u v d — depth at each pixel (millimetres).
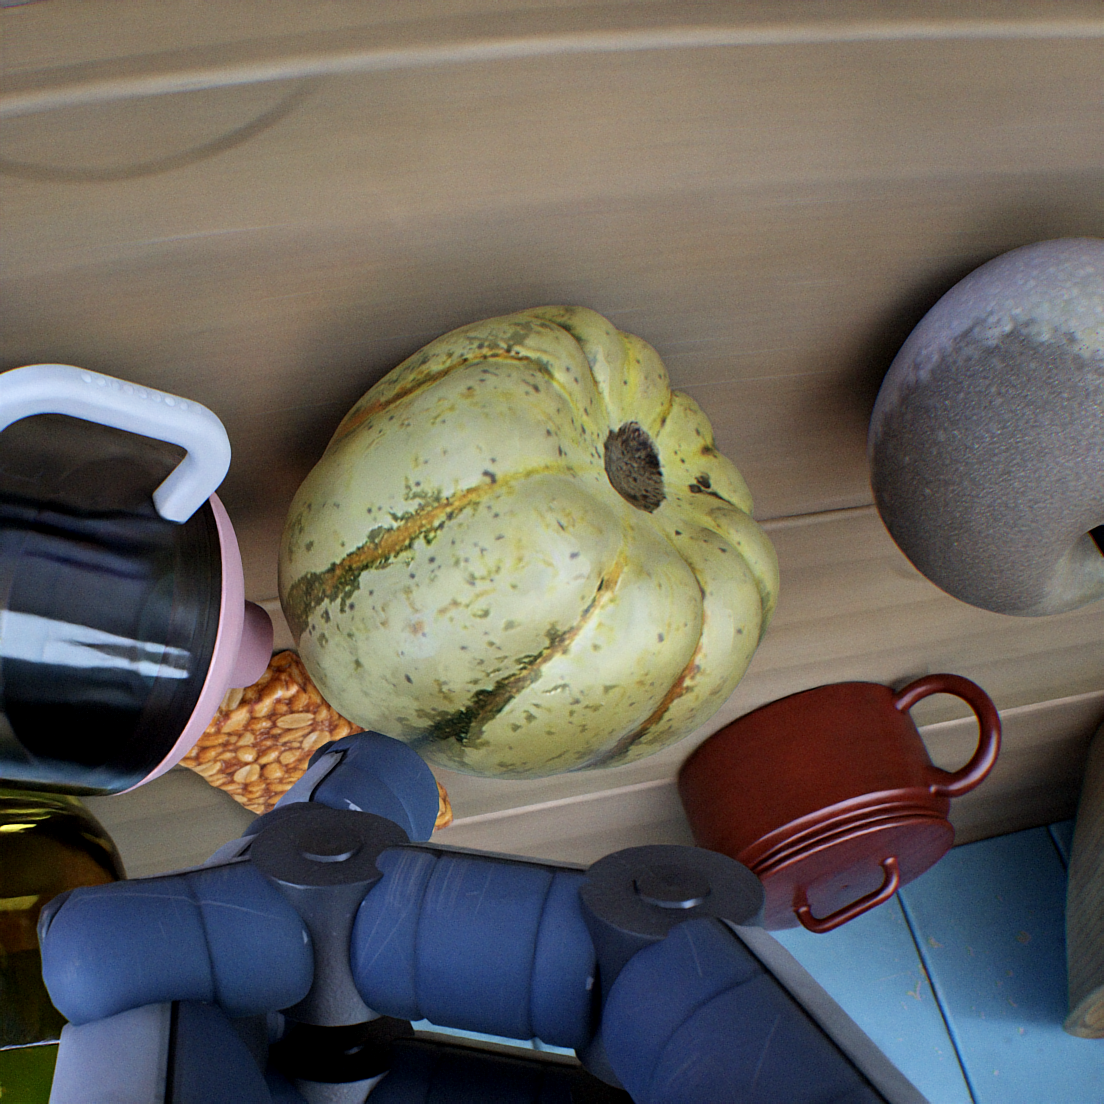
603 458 279
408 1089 156
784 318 324
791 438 367
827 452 376
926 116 275
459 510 259
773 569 288
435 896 145
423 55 243
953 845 691
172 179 256
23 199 252
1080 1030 595
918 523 321
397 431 269
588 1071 145
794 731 493
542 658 265
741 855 499
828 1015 121
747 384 344
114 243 266
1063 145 288
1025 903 678
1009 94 272
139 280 276
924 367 307
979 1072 641
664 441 294
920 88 268
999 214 305
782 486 386
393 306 297
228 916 146
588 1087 152
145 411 251
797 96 265
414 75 246
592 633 261
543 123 261
